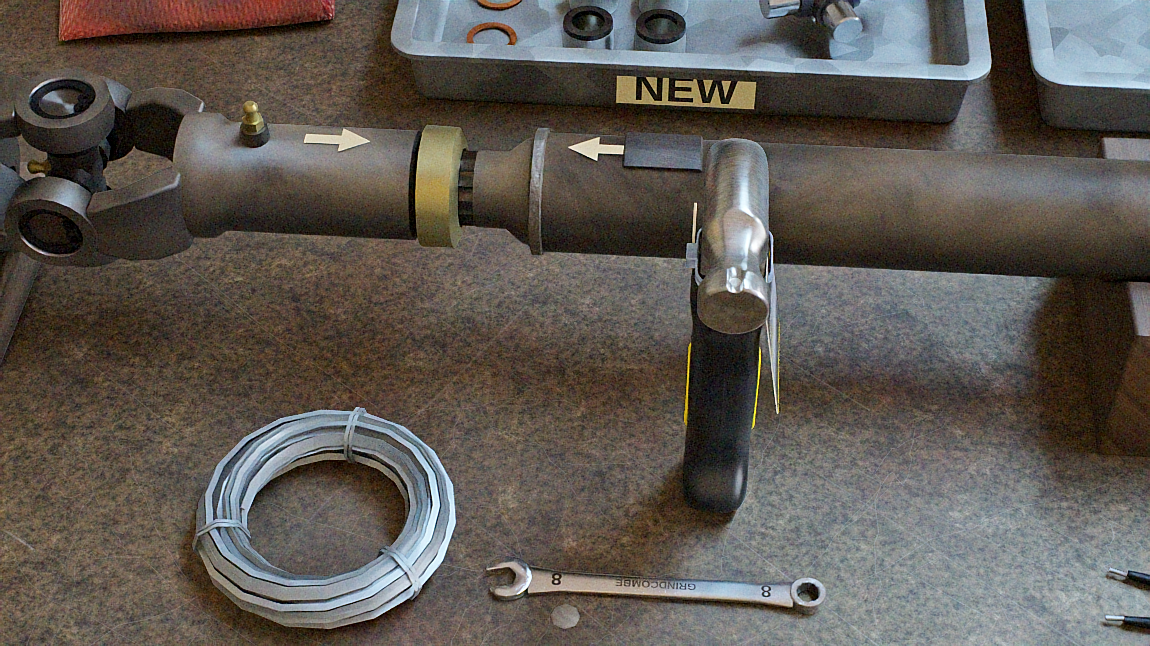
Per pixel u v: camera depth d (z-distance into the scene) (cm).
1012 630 71.6
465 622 72.1
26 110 75.2
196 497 76.5
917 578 73.4
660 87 91.8
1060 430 78.6
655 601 72.7
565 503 76.1
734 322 62.2
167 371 81.4
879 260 75.3
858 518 75.4
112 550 74.6
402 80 95.2
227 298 84.4
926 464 77.4
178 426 79.1
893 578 73.4
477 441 78.4
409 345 82.3
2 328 81.3
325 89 94.8
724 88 91.5
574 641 71.4
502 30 97.6
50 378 81.1
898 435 78.5
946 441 78.2
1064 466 77.2
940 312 83.5
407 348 82.2
